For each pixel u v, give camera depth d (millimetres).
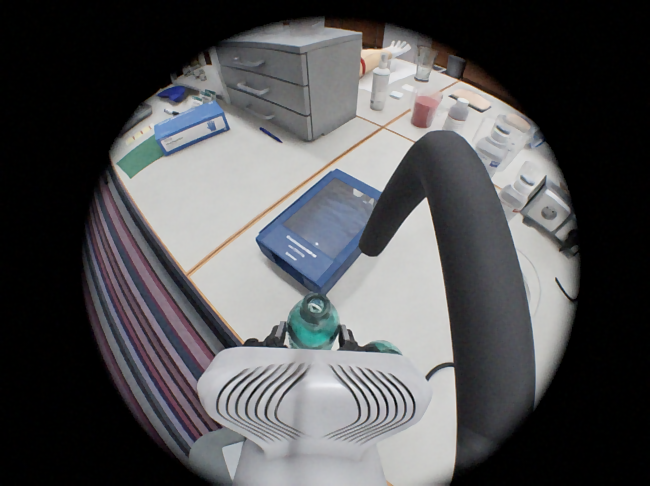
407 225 513
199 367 1032
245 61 558
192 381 1000
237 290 439
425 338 393
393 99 813
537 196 471
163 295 1210
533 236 501
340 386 74
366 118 737
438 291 436
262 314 416
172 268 1294
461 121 582
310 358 83
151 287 1234
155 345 1075
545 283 440
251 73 583
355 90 647
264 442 76
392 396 78
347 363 82
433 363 373
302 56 444
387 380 78
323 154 638
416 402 75
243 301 429
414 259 470
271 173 601
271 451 77
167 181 600
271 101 625
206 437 655
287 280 449
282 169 608
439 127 719
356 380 76
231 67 620
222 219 526
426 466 296
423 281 446
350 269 460
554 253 477
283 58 474
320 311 213
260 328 404
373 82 685
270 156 637
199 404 952
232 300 430
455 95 828
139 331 1107
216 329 1123
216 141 686
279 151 648
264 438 76
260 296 433
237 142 677
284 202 549
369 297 431
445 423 326
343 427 76
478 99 790
